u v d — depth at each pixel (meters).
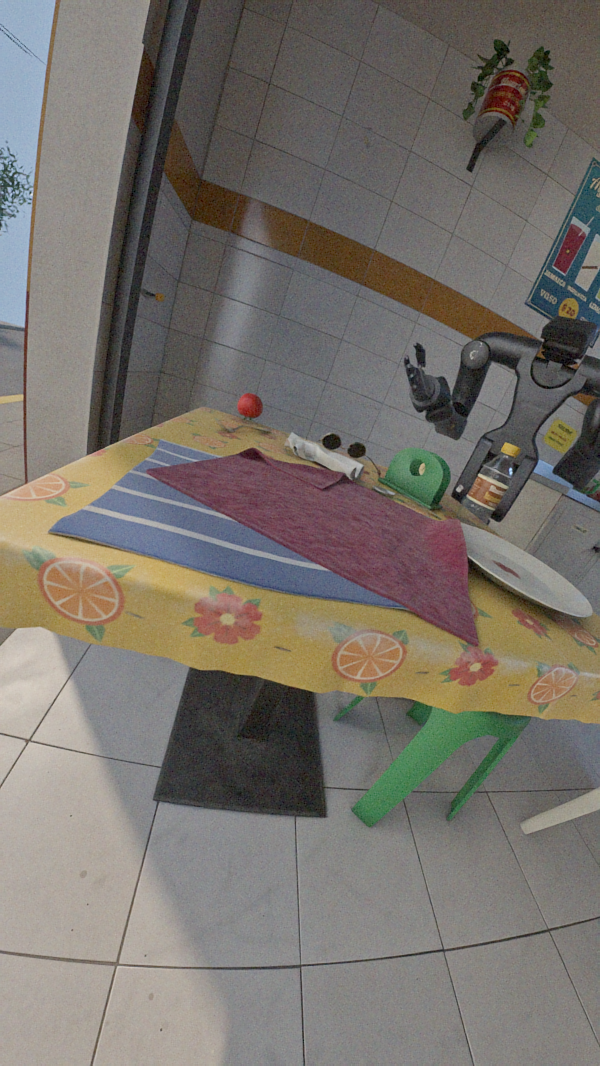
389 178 1.099
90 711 0.729
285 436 0.752
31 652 0.796
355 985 0.449
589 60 0.891
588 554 1.546
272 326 1.355
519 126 1.007
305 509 0.355
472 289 1.303
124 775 0.638
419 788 0.829
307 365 1.442
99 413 0.999
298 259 1.233
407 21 0.850
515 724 0.573
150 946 0.424
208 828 0.606
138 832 0.558
